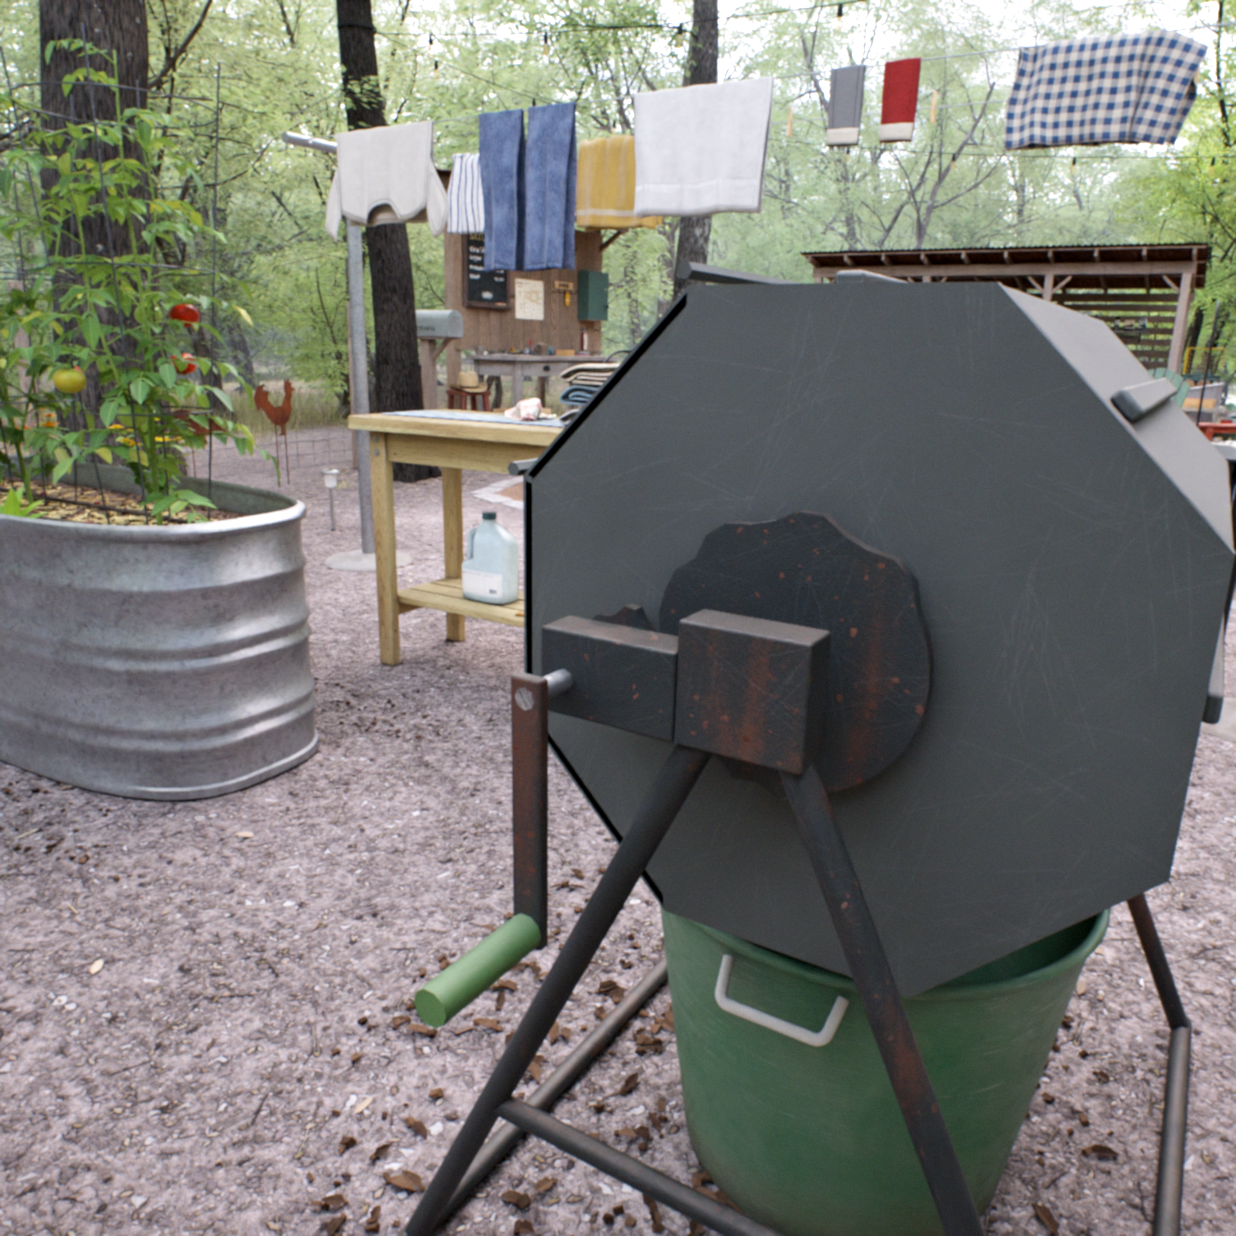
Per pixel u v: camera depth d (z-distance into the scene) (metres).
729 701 0.663
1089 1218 1.105
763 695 0.648
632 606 0.801
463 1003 0.666
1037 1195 1.135
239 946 1.571
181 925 1.623
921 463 0.676
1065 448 0.625
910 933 0.761
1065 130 2.332
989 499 0.658
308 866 1.818
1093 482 0.621
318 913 1.669
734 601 0.743
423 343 7.507
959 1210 0.666
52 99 4.166
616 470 0.811
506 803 2.089
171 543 1.914
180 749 2.019
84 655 1.993
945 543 0.680
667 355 0.762
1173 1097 1.255
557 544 0.860
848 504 0.711
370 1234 1.066
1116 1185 1.151
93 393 4.427
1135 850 0.657
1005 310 0.626
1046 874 0.694
